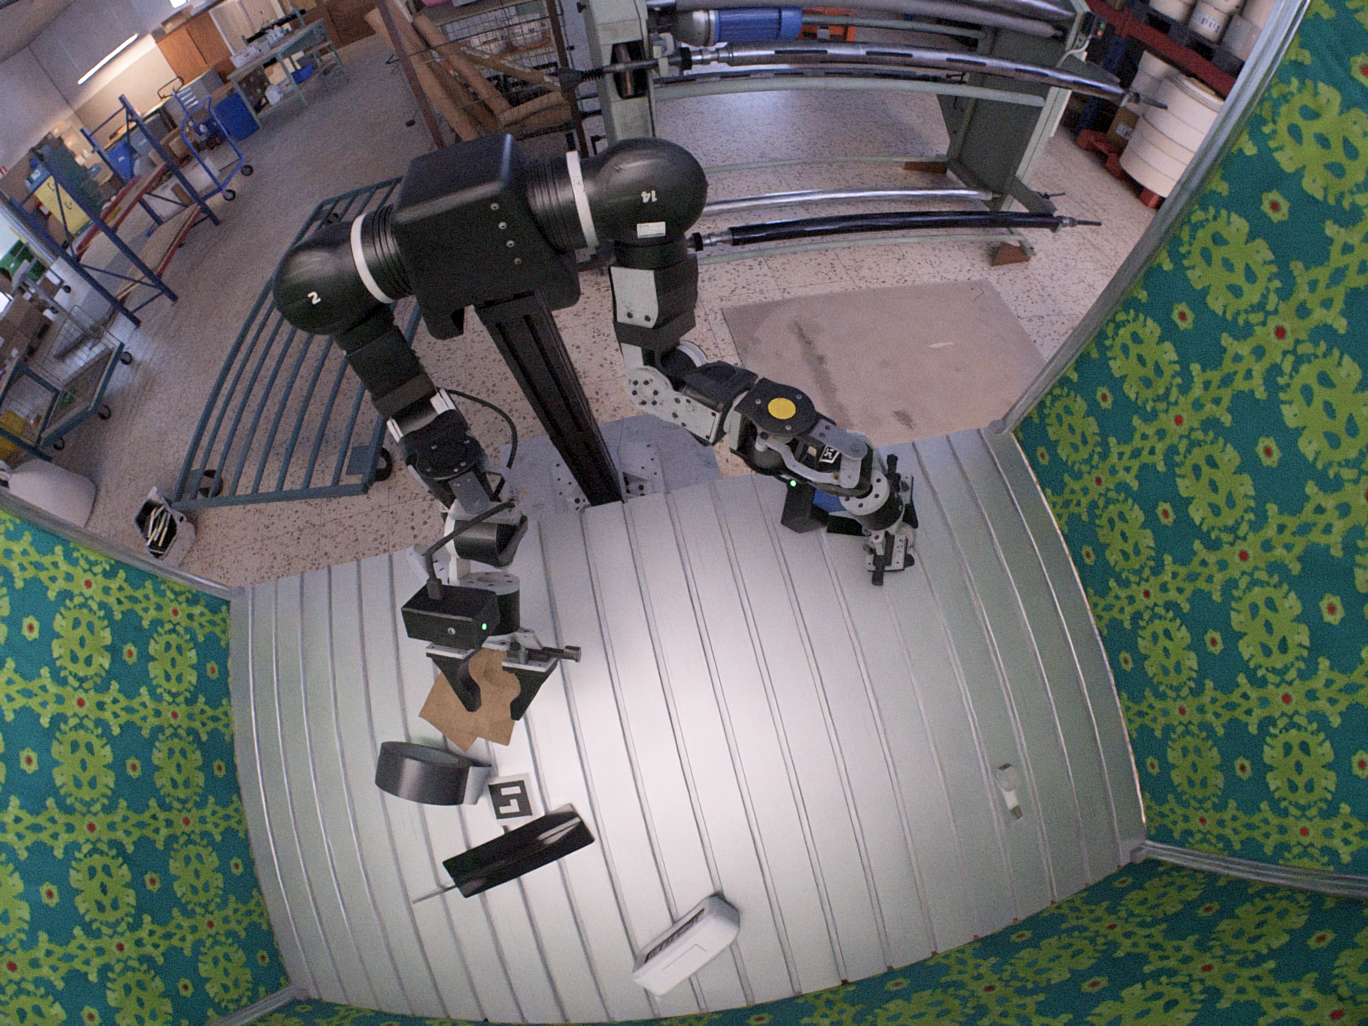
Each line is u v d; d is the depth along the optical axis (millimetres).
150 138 1764
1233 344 306
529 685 473
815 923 488
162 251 2174
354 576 686
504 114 2091
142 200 2152
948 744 562
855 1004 396
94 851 267
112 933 224
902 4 1005
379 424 1527
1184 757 425
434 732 599
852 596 642
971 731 566
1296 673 275
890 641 617
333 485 1455
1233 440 336
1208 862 336
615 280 476
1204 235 291
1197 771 399
